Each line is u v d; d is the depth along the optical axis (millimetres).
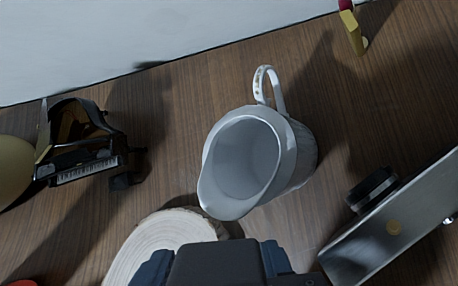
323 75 319
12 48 300
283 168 219
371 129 296
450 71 295
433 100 292
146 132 343
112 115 357
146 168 332
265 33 373
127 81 364
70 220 333
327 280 272
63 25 278
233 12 316
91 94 370
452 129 282
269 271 160
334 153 297
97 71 371
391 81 304
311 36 333
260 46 342
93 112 312
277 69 331
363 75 311
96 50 327
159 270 157
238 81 337
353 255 213
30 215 343
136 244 294
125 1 264
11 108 383
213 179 224
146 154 336
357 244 214
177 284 100
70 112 320
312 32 334
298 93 320
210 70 347
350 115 303
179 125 337
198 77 347
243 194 245
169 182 323
